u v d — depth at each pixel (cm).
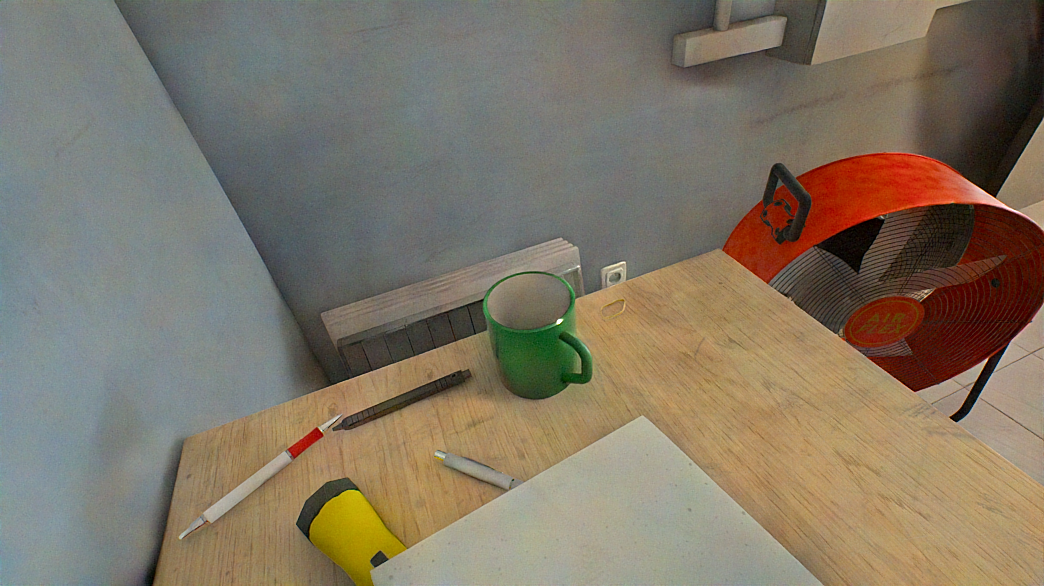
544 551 31.1
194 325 56.9
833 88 131.5
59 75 47.3
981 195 96.4
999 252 115.6
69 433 33.8
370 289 107.8
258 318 80.3
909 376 123.0
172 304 53.4
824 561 32.6
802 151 140.8
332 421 43.9
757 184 140.8
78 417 35.0
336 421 44.2
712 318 51.5
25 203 37.0
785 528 34.4
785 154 138.5
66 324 36.8
